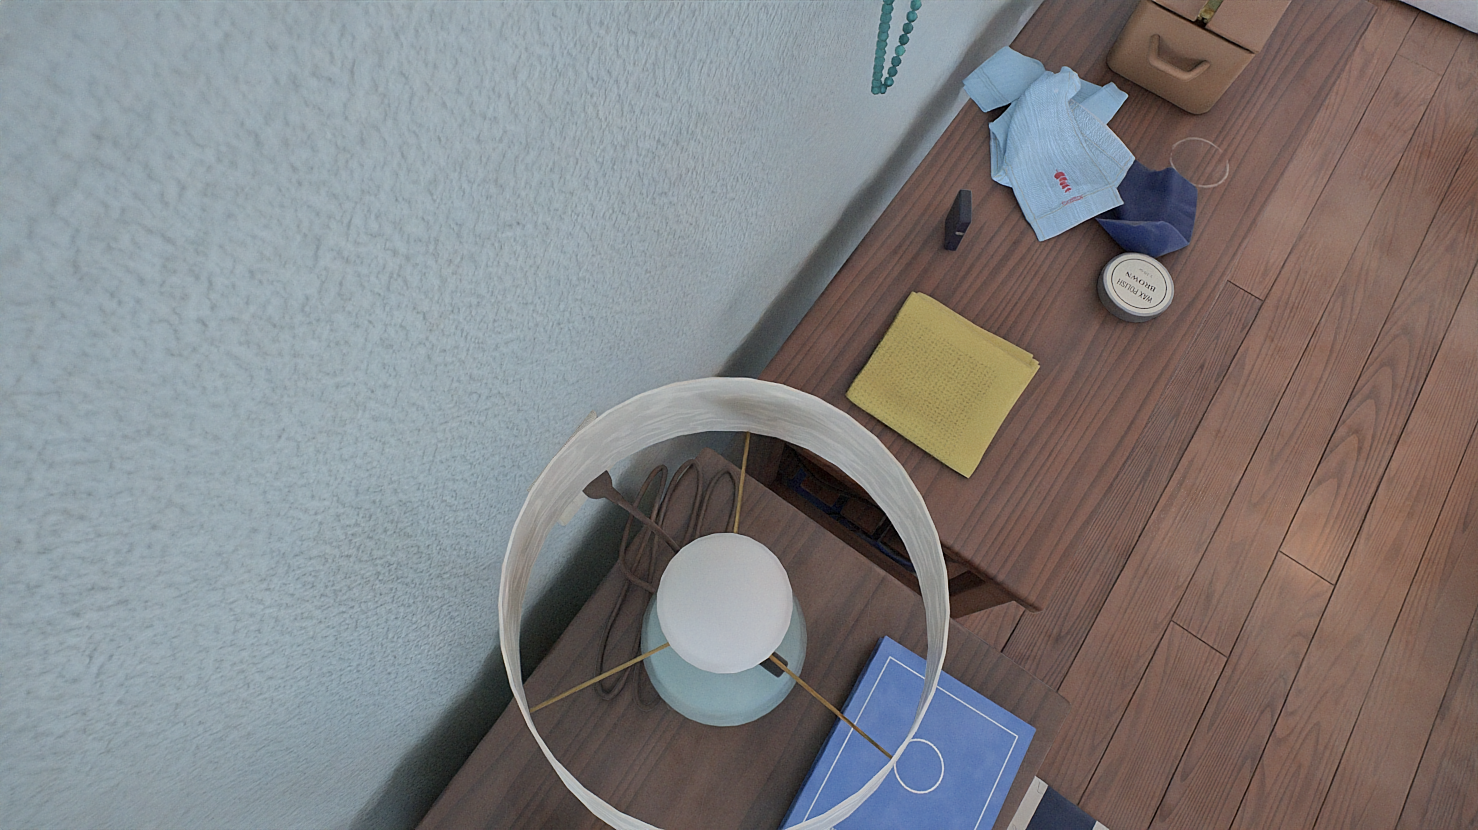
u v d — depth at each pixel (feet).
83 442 0.702
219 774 1.268
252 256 0.743
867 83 2.161
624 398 1.940
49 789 0.934
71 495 0.723
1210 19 2.640
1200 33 2.652
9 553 0.703
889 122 2.646
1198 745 4.092
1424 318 4.969
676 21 1.146
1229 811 3.990
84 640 0.842
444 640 1.826
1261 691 4.189
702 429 1.647
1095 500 2.410
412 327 1.027
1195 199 2.777
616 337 1.663
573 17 0.944
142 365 0.708
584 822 1.981
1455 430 4.717
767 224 2.125
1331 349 4.880
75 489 0.723
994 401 2.472
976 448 2.405
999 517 2.386
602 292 1.473
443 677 1.977
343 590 1.272
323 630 1.292
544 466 1.736
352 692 1.540
